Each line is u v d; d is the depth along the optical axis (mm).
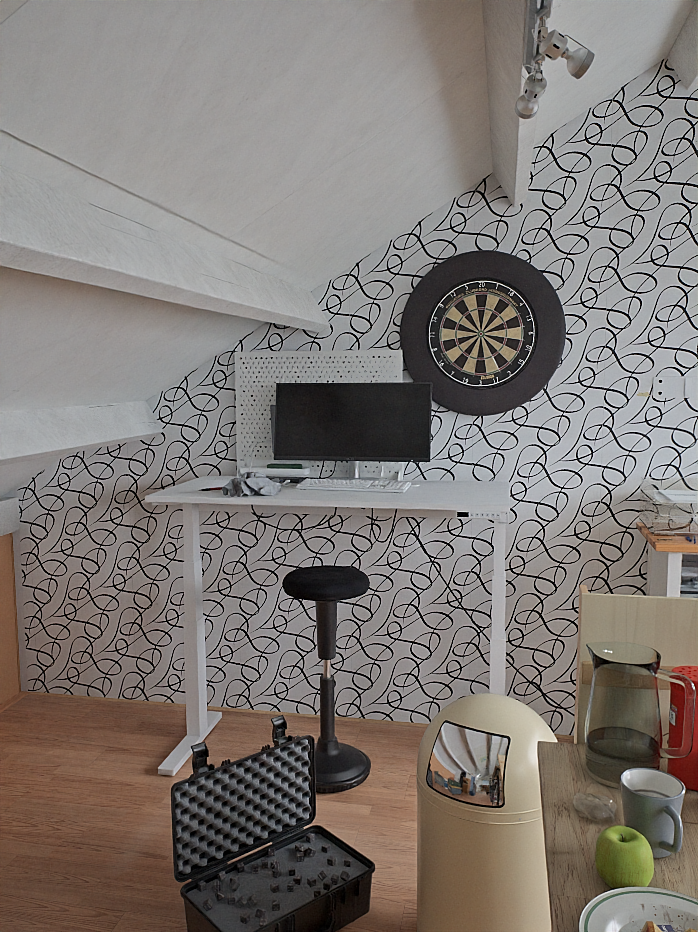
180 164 1684
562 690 3438
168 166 1663
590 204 3195
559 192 3213
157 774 3153
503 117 2313
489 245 3291
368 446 3302
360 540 3543
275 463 3500
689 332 3174
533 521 3382
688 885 1018
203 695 3430
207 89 1468
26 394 2573
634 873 990
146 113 1430
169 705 3802
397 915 2324
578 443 3309
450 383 3340
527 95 1700
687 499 2934
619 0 2221
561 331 3233
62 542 3843
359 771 3058
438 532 3469
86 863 2582
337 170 2238
